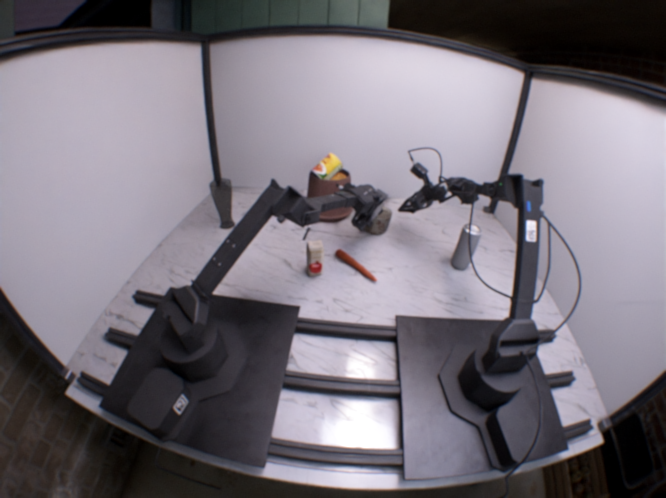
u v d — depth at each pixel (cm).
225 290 72.1
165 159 83.8
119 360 49.5
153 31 54.0
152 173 78.1
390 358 58.0
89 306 54.5
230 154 119.0
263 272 79.2
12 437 26.1
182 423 37.9
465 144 106.1
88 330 53.5
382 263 85.7
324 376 50.7
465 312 69.7
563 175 70.0
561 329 63.2
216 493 79.3
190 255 83.5
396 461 37.0
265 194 48.2
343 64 91.8
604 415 38.4
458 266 83.1
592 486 62.0
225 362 49.7
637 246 39.4
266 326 59.2
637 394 30.7
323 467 38.3
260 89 99.9
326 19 87.7
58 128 36.9
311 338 61.6
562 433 35.7
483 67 84.3
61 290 44.6
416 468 35.4
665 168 28.3
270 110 105.5
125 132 60.8
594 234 56.1
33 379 41.2
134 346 49.8
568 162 66.8
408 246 94.2
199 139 104.3
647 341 32.3
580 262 61.8
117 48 45.7
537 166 85.1
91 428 61.4
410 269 83.9
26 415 34.4
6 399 28.9
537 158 84.7
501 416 37.2
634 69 75.6
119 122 57.2
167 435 35.2
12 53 16.0
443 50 83.2
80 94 40.1
